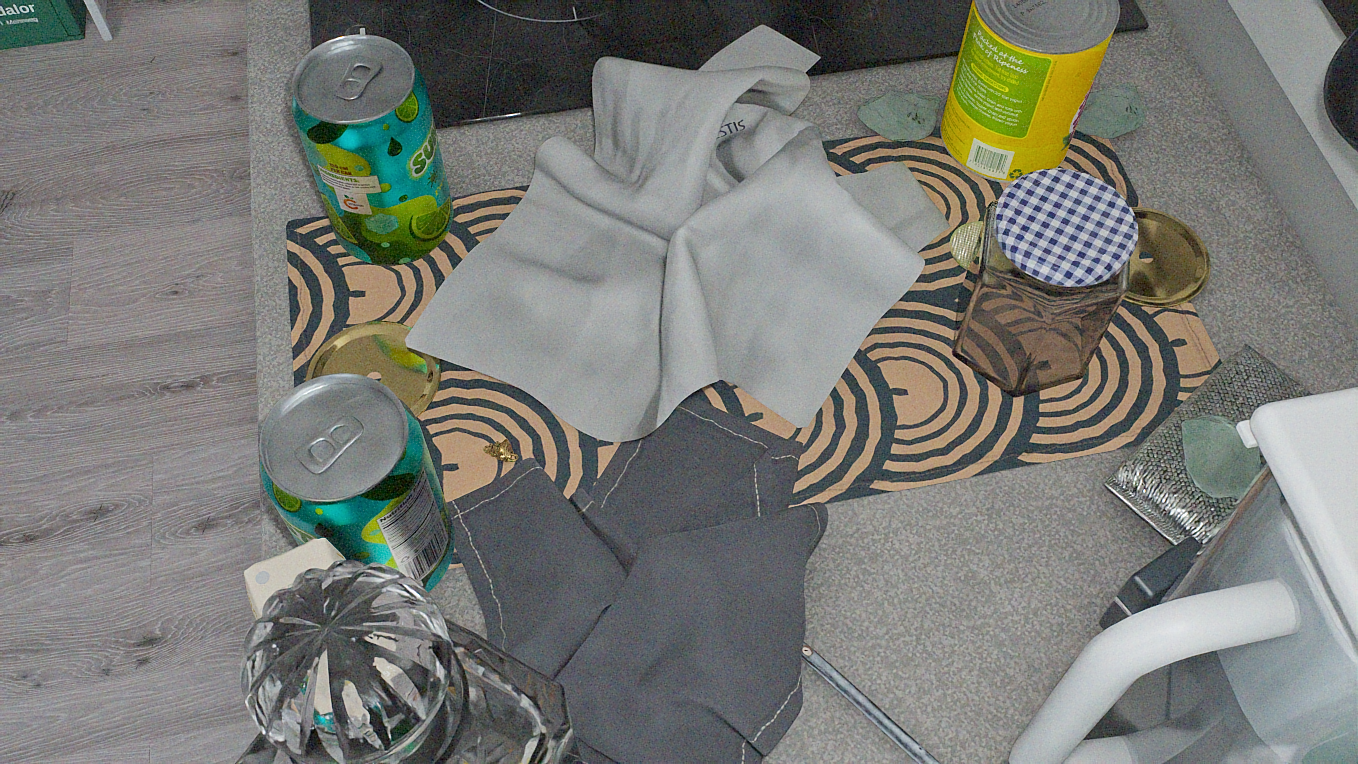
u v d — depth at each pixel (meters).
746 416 0.652
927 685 0.579
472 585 0.601
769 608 0.567
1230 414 0.631
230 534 1.610
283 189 0.731
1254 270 0.706
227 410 1.706
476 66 0.777
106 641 1.534
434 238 0.693
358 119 0.610
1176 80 0.783
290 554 0.499
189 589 1.570
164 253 1.845
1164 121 0.765
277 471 0.510
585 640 0.550
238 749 1.466
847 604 0.599
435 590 0.601
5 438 1.681
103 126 1.976
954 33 0.796
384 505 0.511
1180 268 0.704
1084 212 0.598
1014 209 0.598
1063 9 0.668
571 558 0.583
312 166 0.645
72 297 1.803
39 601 1.560
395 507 0.517
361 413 0.523
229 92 2.016
